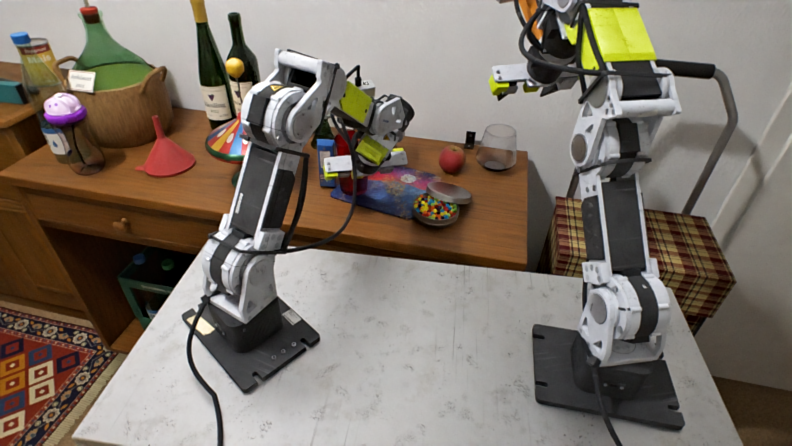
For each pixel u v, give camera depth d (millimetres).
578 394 606
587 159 562
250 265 585
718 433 576
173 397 605
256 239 590
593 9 549
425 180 1067
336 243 952
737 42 952
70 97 989
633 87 516
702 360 660
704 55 980
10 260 1511
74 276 1299
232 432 569
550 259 1082
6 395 1410
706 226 1030
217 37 1223
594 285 587
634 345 588
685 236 1001
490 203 1004
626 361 572
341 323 705
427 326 702
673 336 693
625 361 571
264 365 634
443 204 951
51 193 1076
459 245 893
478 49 1083
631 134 540
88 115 1102
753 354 1398
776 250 1179
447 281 778
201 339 667
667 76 516
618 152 544
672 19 955
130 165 1108
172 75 1327
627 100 548
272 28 1172
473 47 1083
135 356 653
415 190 1035
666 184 1171
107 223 1092
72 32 1320
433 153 1171
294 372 637
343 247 955
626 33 540
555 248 1043
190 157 1110
